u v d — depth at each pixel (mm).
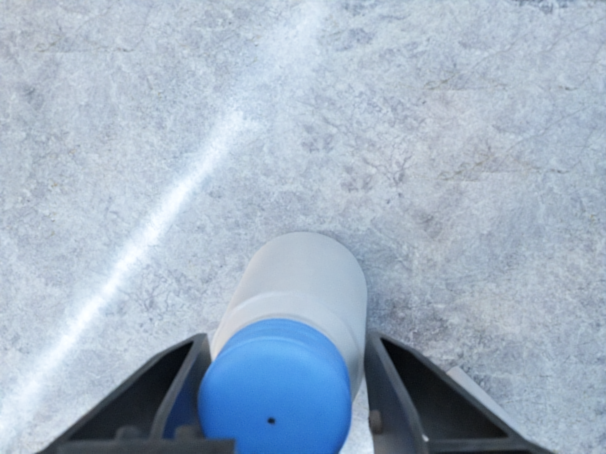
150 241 208
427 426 109
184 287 210
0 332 220
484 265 197
